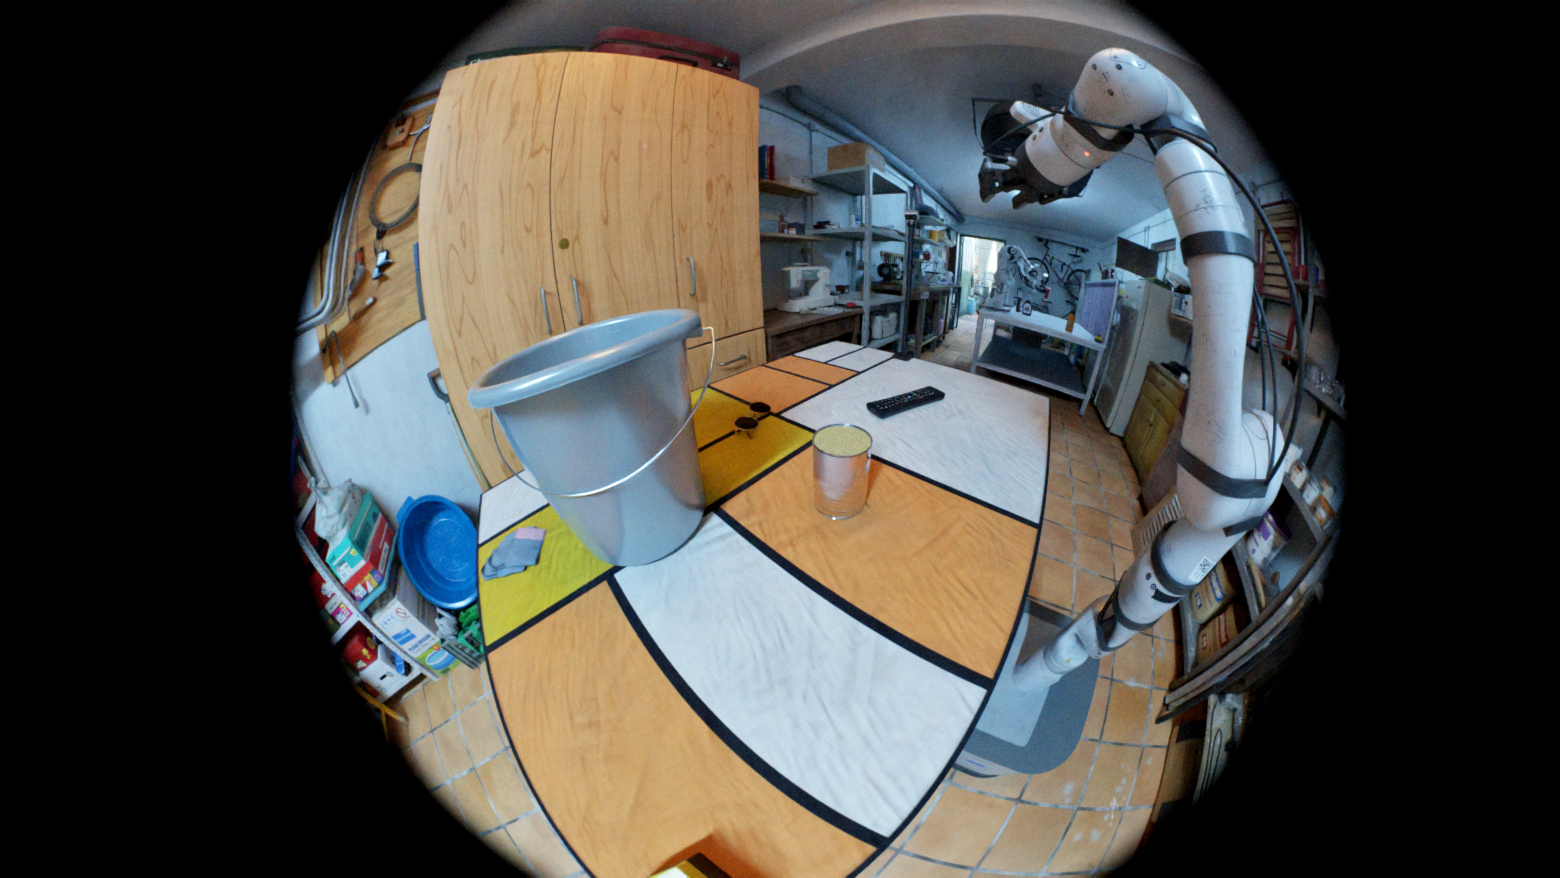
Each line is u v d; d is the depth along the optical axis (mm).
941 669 218
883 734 169
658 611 270
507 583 242
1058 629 527
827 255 2284
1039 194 255
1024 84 661
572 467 212
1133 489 1317
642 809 78
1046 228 4109
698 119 615
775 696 204
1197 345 92
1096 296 2264
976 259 7117
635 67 331
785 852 66
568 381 166
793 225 1660
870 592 305
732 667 227
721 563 337
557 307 581
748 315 1177
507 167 268
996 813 244
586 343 352
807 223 1967
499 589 229
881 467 502
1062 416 2224
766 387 800
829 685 215
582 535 267
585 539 272
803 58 711
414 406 433
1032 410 690
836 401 721
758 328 1268
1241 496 54
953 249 5535
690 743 152
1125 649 552
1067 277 4121
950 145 1922
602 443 220
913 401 673
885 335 2412
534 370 287
